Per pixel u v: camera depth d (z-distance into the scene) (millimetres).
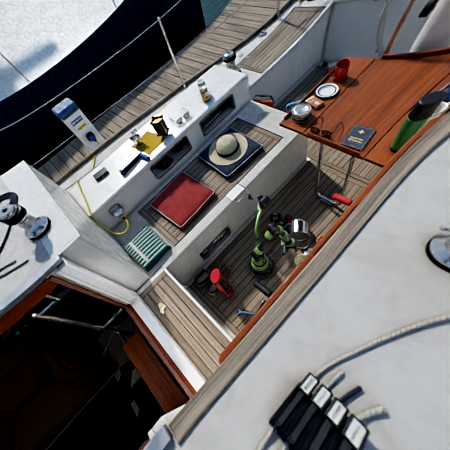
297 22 2671
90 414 2725
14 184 1533
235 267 2074
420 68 1566
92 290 1356
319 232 2018
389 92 1554
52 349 2339
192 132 2076
